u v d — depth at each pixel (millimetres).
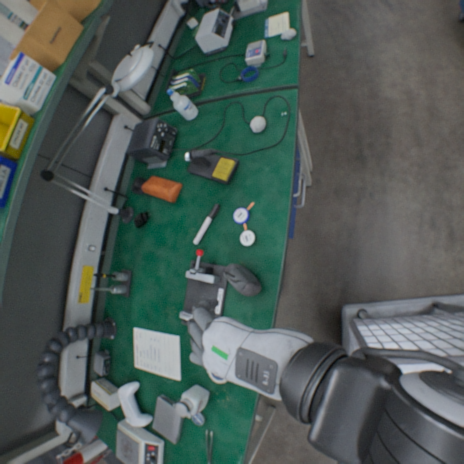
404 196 1060
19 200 365
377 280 1055
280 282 555
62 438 639
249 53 713
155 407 633
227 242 636
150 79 906
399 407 82
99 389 690
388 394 95
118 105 799
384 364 117
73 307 706
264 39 743
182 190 747
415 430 70
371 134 1195
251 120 684
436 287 910
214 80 806
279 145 624
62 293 730
